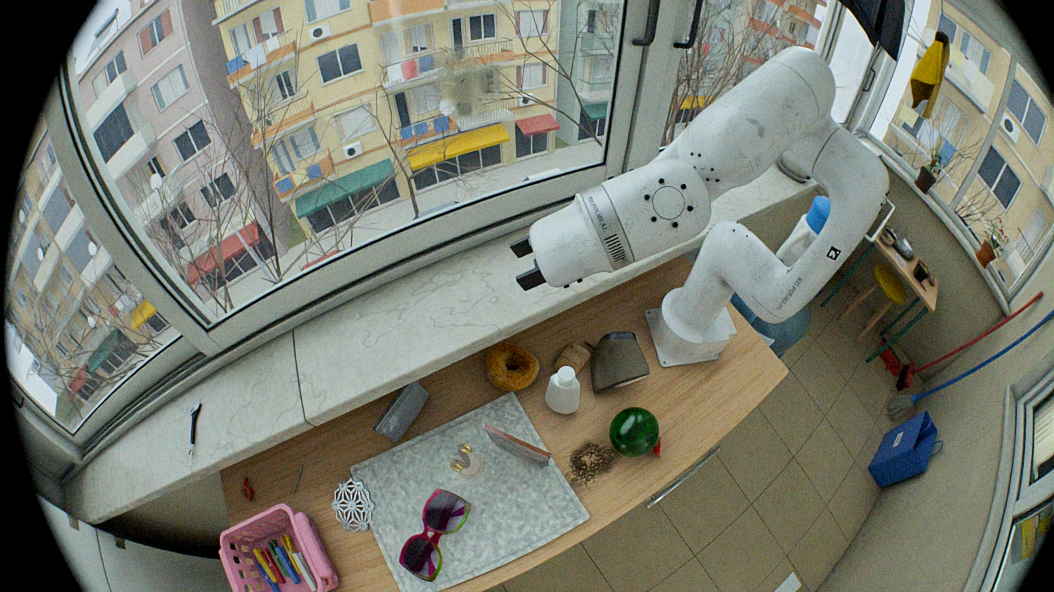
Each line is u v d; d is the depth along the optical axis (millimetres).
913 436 904
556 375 478
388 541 411
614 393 580
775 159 243
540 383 588
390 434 481
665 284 725
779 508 1084
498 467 497
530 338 639
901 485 887
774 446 1252
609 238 265
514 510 459
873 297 1691
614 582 965
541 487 481
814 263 311
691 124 274
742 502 1120
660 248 276
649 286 720
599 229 263
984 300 796
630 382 547
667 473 497
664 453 517
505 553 418
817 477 1141
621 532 1081
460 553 413
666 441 529
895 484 944
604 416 555
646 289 715
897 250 1180
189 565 409
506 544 427
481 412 549
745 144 226
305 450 482
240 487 412
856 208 248
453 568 398
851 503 1031
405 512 443
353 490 449
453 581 386
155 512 364
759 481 1166
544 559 418
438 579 385
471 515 450
